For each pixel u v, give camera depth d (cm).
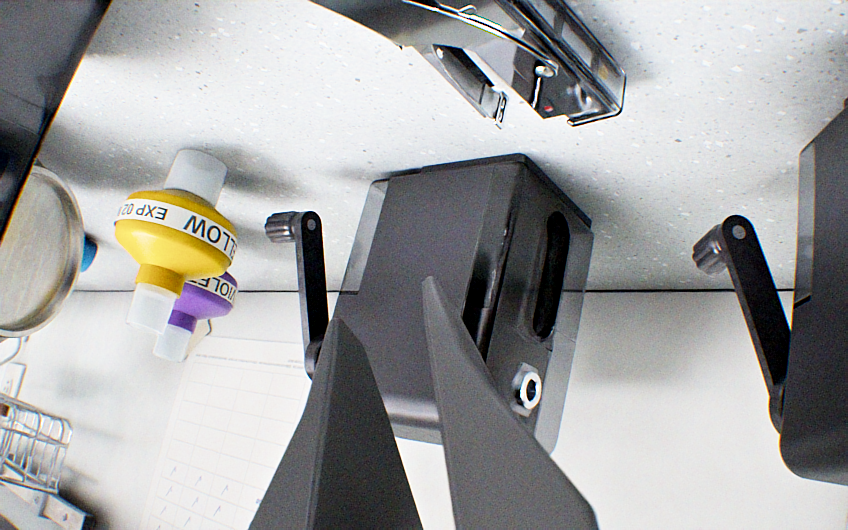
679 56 20.7
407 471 46.1
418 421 27.4
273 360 58.5
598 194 30.8
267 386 57.7
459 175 30.4
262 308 62.3
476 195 29.3
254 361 60.0
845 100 19.8
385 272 30.9
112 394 73.7
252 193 40.7
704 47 19.9
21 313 37.5
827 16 16.9
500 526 10.7
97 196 48.2
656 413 37.3
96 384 76.9
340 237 44.4
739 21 18.4
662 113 23.8
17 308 37.1
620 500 36.7
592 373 40.7
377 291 30.8
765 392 34.0
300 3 22.8
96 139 38.1
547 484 10.8
